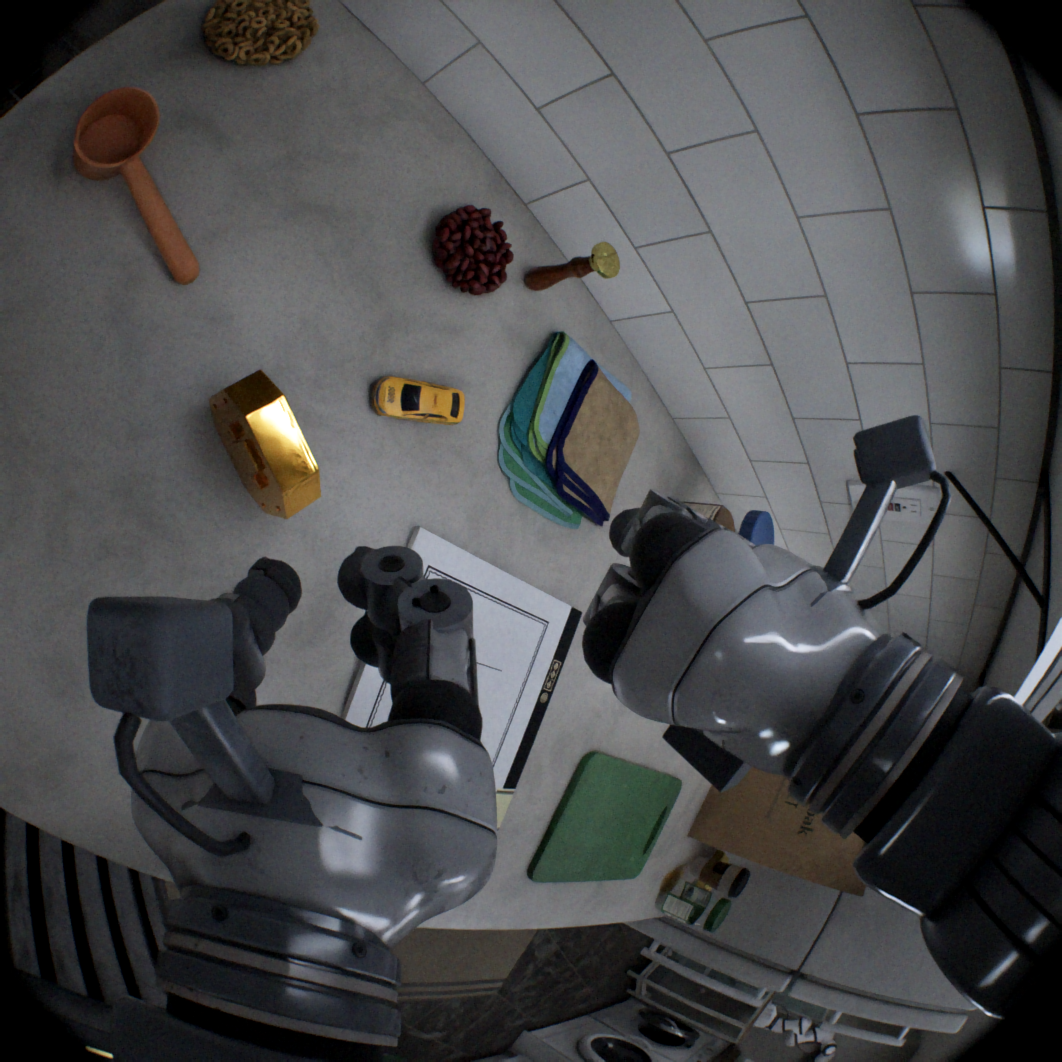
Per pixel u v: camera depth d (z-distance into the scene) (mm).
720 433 598
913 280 302
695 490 673
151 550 264
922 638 747
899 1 123
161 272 243
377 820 108
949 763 94
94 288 215
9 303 175
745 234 358
